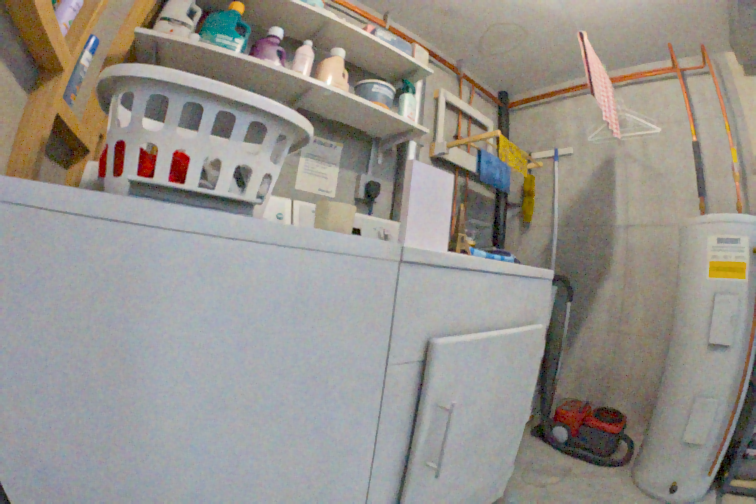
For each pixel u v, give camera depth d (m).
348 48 1.242
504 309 0.758
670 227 1.208
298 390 0.432
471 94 1.974
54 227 0.239
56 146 0.528
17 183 0.202
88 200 0.266
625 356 1.318
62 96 0.425
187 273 0.344
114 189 0.419
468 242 0.979
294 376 0.429
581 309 1.596
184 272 0.341
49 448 0.199
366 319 0.502
